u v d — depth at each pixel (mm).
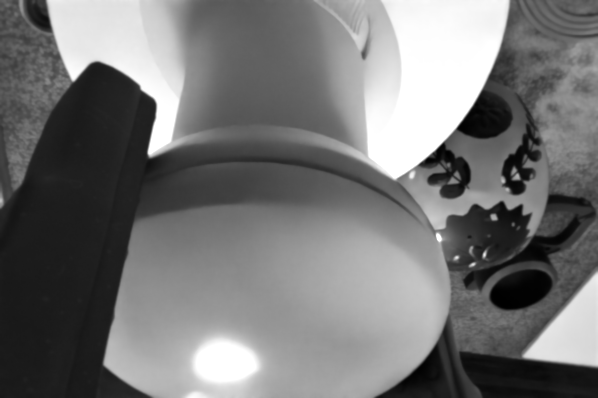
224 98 109
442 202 265
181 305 79
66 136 63
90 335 51
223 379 90
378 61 171
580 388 2241
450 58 184
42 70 334
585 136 368
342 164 76
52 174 59
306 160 74
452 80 192
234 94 109
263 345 83
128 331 85
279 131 80
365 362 90
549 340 519
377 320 83
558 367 2128
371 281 78
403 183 275
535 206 271
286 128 83
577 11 310
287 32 128
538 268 388
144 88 188
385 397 108
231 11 141
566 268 458
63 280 50
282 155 73
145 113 74
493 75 337
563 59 330
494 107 257
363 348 87
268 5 138
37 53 327
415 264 79
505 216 266
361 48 165
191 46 151
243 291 77
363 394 100
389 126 199
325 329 82
